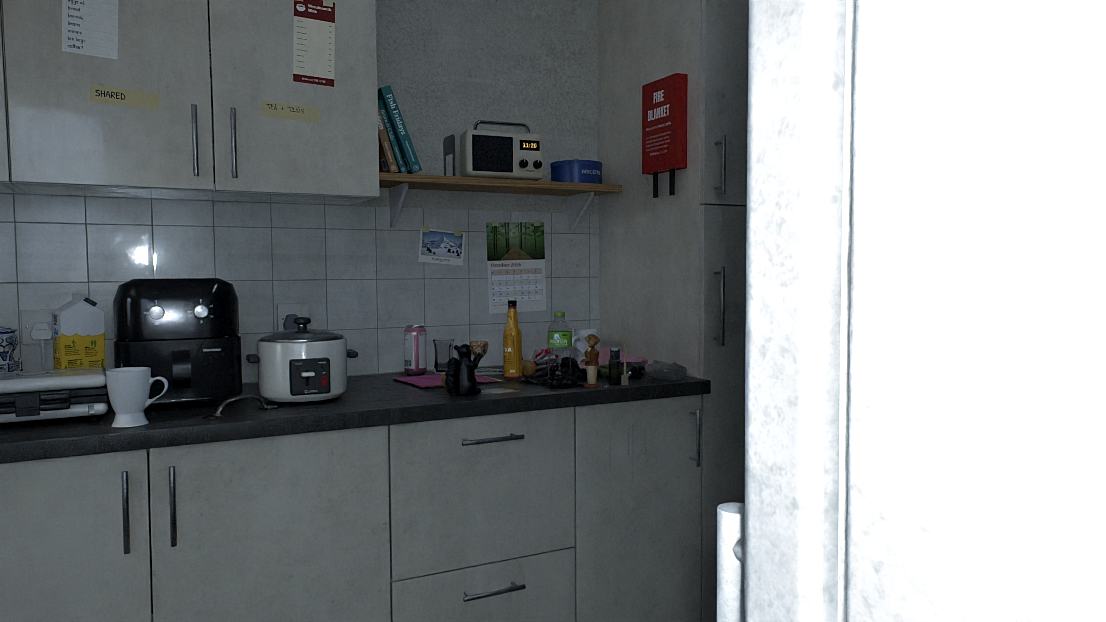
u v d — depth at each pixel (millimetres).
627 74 2584
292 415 1742
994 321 259
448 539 1944
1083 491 237
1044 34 243
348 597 1836
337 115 2030
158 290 1789
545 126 2662
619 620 2188
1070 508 240
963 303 269
